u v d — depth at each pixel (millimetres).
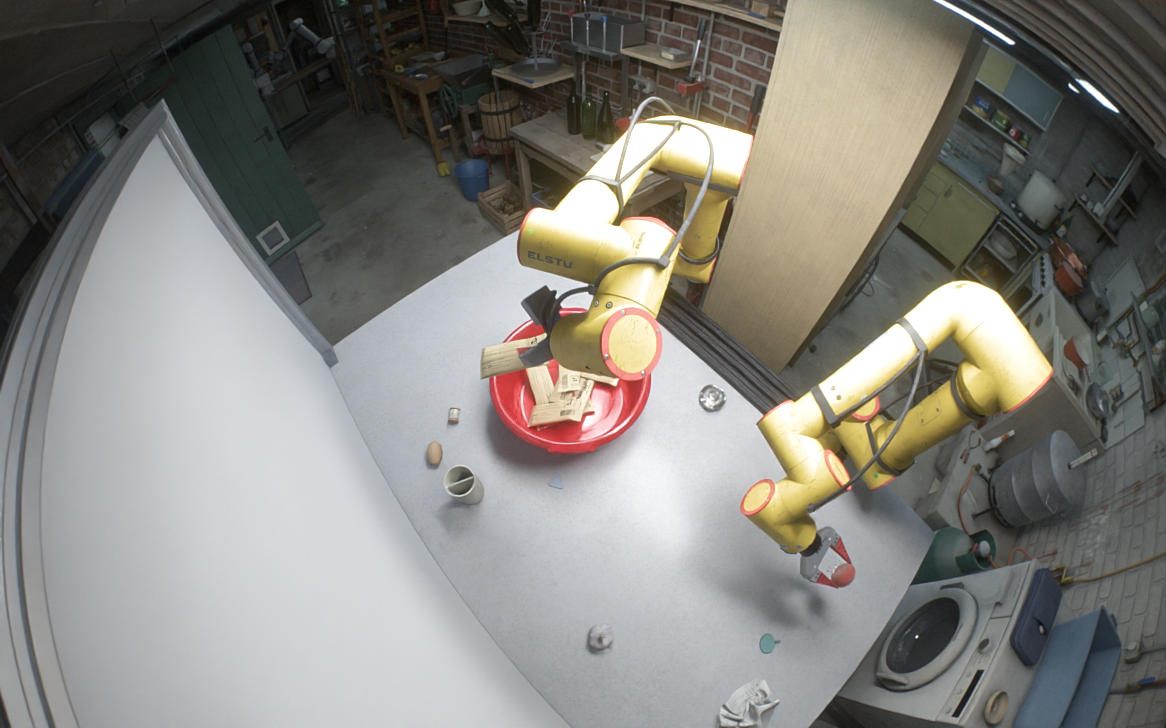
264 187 2320
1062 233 1755
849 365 581
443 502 937
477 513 925
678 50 1470
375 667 327
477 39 2606
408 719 295
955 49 425
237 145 1932
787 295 1276
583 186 520
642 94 1923
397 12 2686
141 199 314
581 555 877
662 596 824
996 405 434
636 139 625
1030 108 1400
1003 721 430
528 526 911
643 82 1799
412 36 2883
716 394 1055
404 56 3104
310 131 4220
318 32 4613
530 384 1054
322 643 280
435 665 452
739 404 1073
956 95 742
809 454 591
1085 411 998
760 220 1181
